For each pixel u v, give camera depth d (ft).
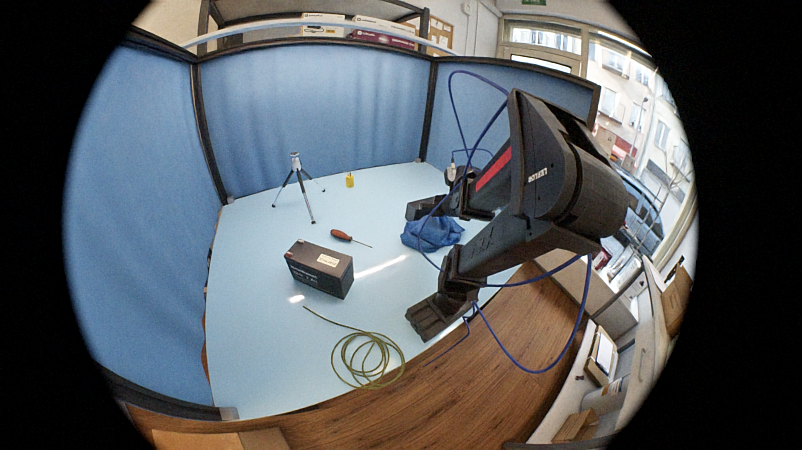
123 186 0.368
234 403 0.600
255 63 1.501
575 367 1.711
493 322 3.575
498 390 2.300
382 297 1.428
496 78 1.884
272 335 1.072
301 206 2.340
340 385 0.878
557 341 2.828
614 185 0.181
